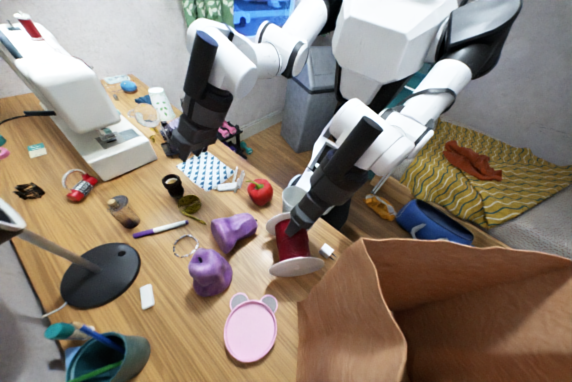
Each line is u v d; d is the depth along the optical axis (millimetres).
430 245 209
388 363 155
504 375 254
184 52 1165
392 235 1551
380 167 286
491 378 269
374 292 172
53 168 607
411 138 453
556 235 1292
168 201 593
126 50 972
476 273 255
